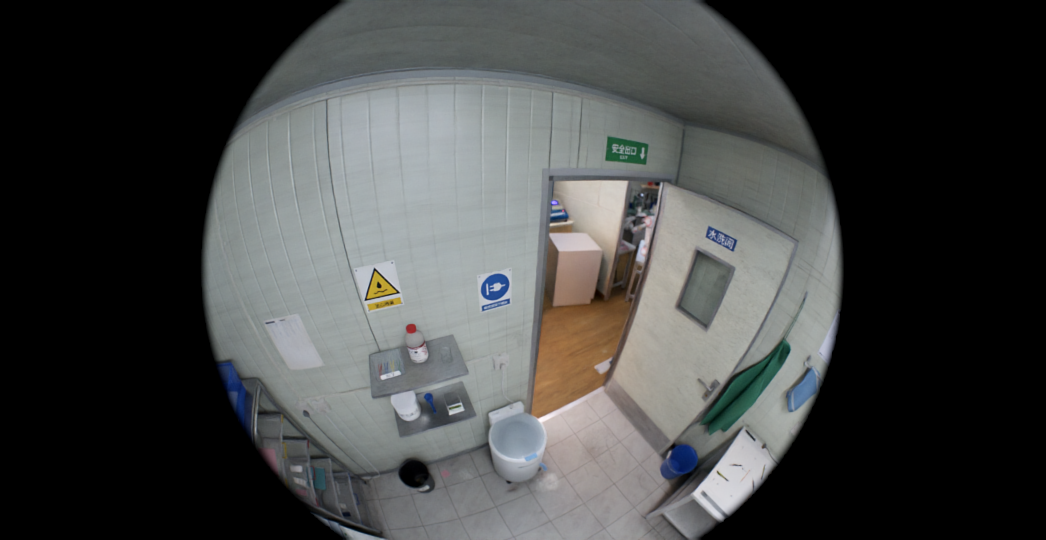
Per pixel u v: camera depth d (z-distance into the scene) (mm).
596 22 303
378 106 616
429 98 680
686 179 1371
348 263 791
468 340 1214
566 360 2753
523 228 1076
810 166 563
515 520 1264
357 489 1237
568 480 1573
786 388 807
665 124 1183
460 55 531
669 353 1574
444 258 970
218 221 402
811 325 688
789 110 274
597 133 1024
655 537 945
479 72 701
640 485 1445
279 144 487
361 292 857
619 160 1146
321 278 755
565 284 3446
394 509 1185
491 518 1269
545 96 846
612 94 955
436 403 1178
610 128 1040
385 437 1270
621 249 3590
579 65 606
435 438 1490
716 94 512
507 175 937
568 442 1892
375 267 847
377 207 766
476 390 1424
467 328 1178
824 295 600
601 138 1045
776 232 799
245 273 561
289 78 297
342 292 819
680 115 1101
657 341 1673
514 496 1453
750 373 1049
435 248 935
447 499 1374
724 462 883
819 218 593
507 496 1450
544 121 896
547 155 971
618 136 1081
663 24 238
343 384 976
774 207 872
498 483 1549
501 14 299
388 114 645
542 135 921
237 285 546
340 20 176
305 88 434
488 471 1639
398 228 833
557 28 356
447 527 1149
